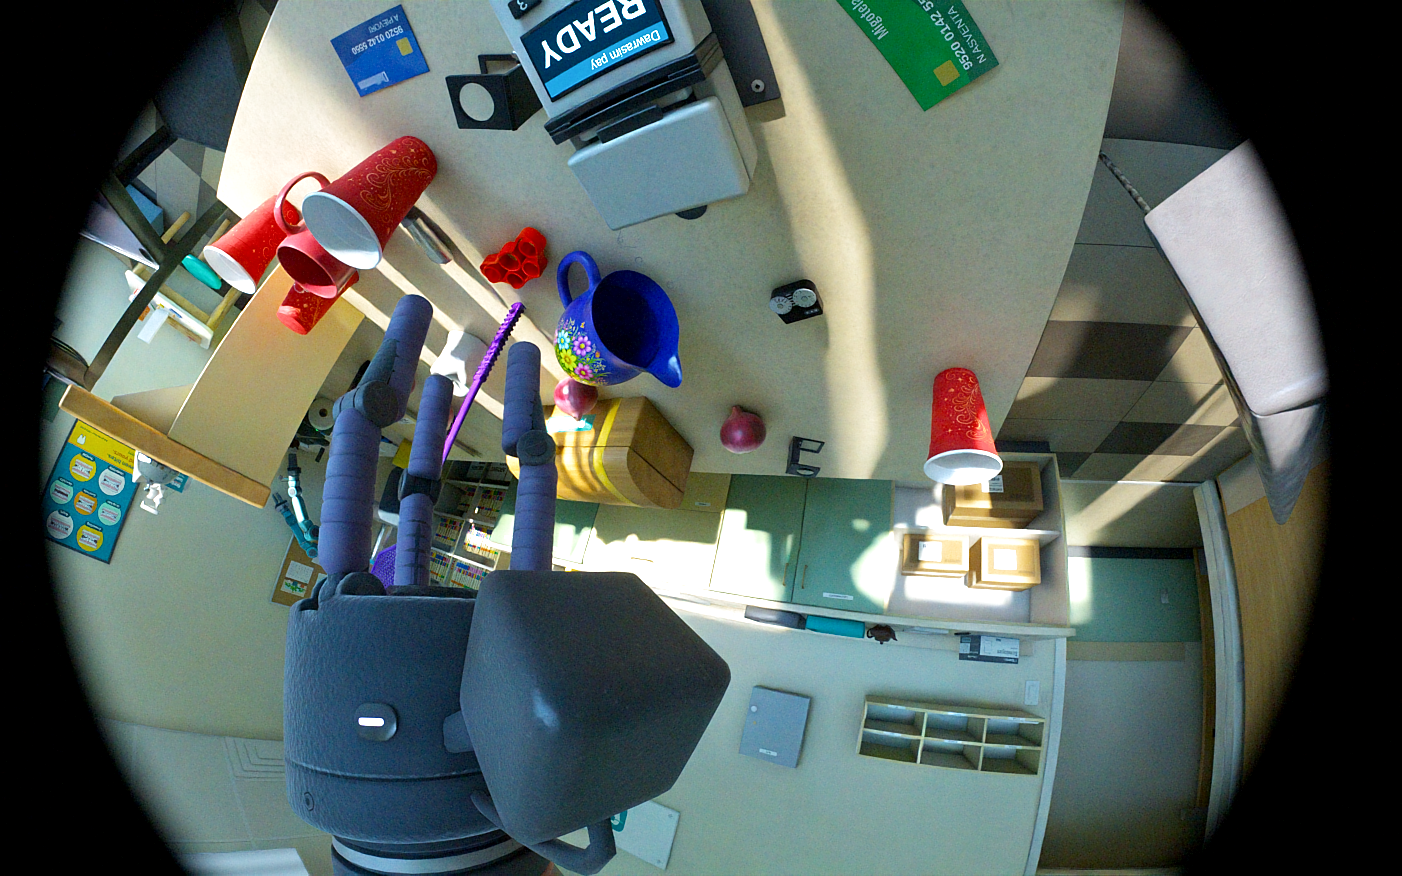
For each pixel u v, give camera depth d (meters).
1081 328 0.945
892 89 0.172
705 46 0.132
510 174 0.283
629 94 0.150
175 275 1.349
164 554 1.391
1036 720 1.136
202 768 1.153
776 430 0.594
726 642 2.145
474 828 0.059
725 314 0.399
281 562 2.121
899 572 1.919
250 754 1.523
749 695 1.959
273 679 1.943
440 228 0.347
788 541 1.798
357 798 0.051
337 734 0.056
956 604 1.723
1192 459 1.198
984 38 0.125
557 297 0.425
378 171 0.223
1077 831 1.589
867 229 0.269
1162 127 0.393
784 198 0.265
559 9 0.117
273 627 2.011
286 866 0.930
